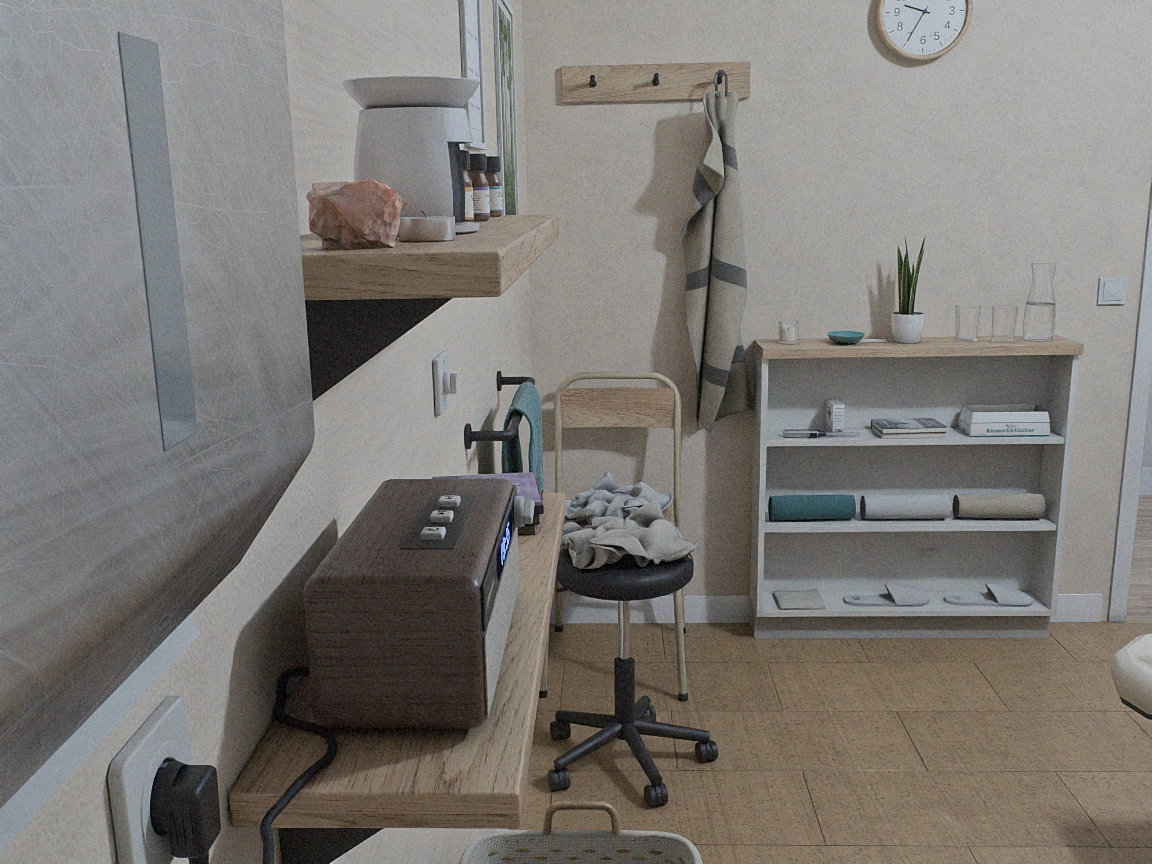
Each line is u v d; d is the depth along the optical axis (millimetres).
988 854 2270
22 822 310
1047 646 3258
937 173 3139
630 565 2463
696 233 3127
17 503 220
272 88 389
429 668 736
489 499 907
